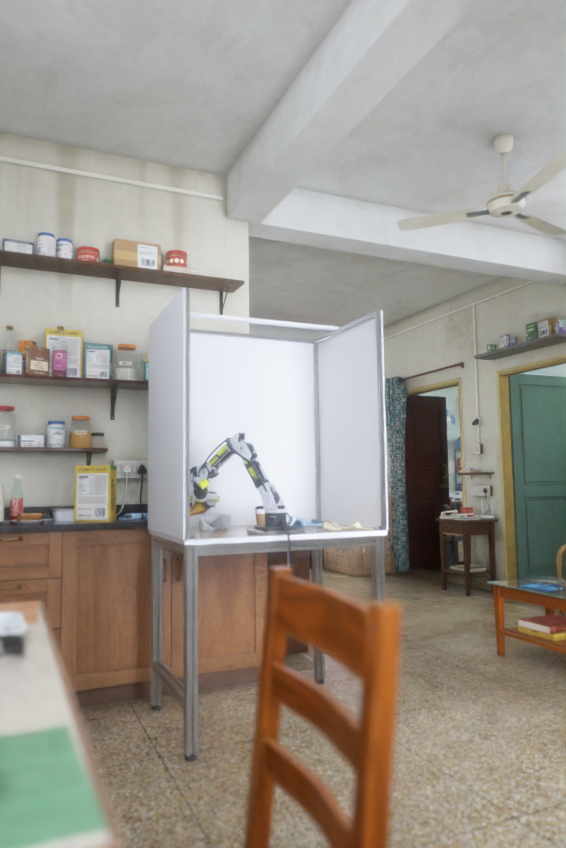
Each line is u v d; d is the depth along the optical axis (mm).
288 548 2551
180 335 2540
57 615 2902
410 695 3074
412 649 3912
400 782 2189
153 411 2970
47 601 2890
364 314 7183
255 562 3314
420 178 3966
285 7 2524
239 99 3127
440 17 2208
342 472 3176
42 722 777
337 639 871
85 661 2941
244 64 2865
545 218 4597
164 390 2774
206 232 3826
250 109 3211
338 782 2194
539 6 2535
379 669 729
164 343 2796
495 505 5938
